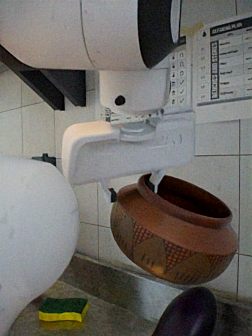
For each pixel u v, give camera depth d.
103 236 0.795
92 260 0.774
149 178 0.462
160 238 0.342
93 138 0.334
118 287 0.710
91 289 0.775
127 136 0.354
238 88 0.538
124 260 0.746
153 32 0.210
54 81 0.741
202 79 0.584
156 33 0.212
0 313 0.176
